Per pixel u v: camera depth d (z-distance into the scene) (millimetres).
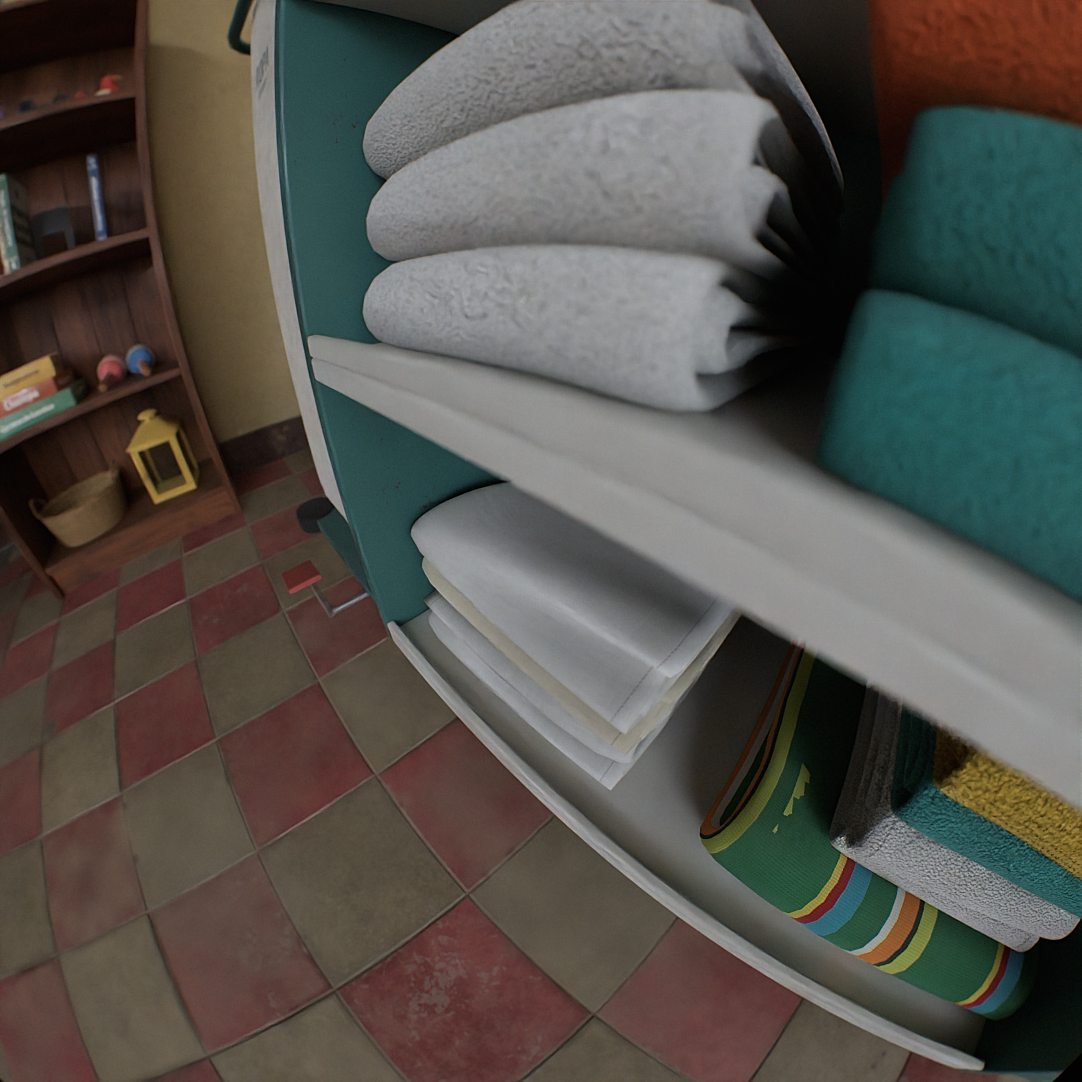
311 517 635
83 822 267
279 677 553
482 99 108
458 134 133
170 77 412
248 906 268
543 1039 190
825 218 182
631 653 258
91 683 460
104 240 430
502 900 323
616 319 112
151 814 322
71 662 482
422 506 384
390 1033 183
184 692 497
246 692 520
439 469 379
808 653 314
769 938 164
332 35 126
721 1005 199
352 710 520
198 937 215
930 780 116
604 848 234
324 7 109
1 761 263
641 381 119
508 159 106
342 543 587
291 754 449
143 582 698
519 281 130
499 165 109
